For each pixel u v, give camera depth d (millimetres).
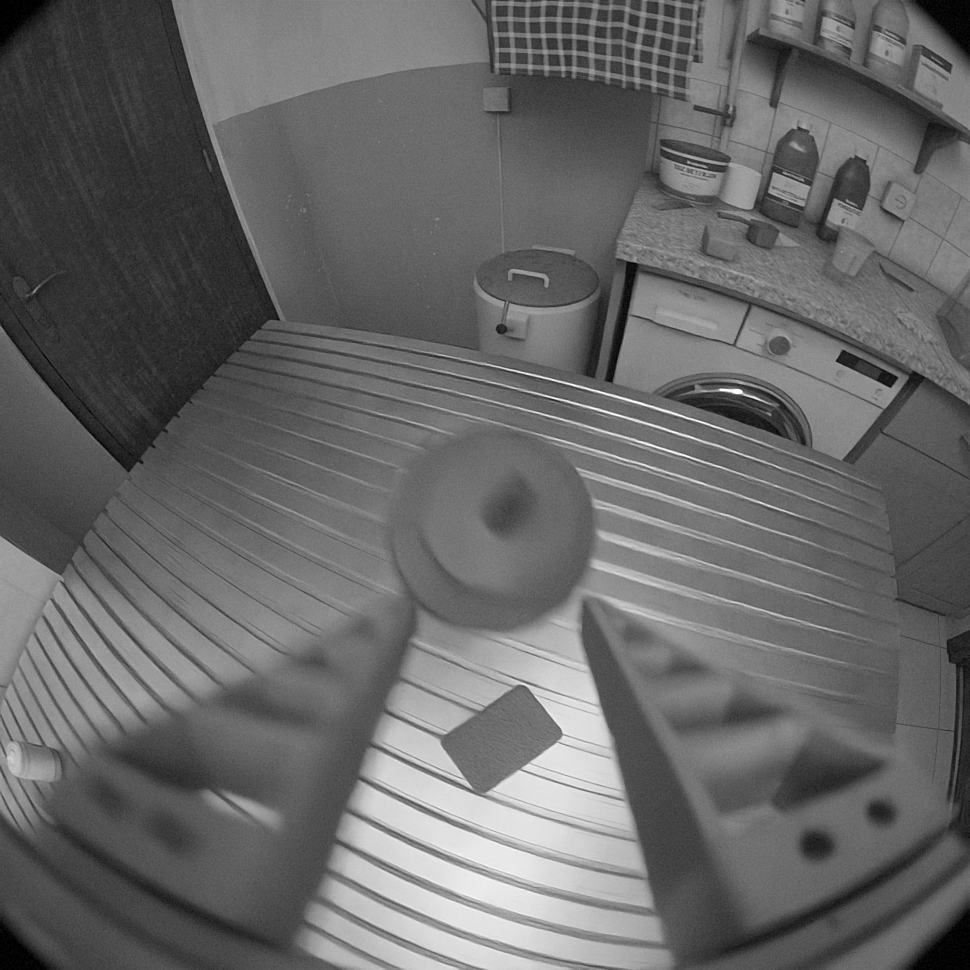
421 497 100
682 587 410
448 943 218
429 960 205
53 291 627
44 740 292
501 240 1239
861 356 520
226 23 583
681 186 681
